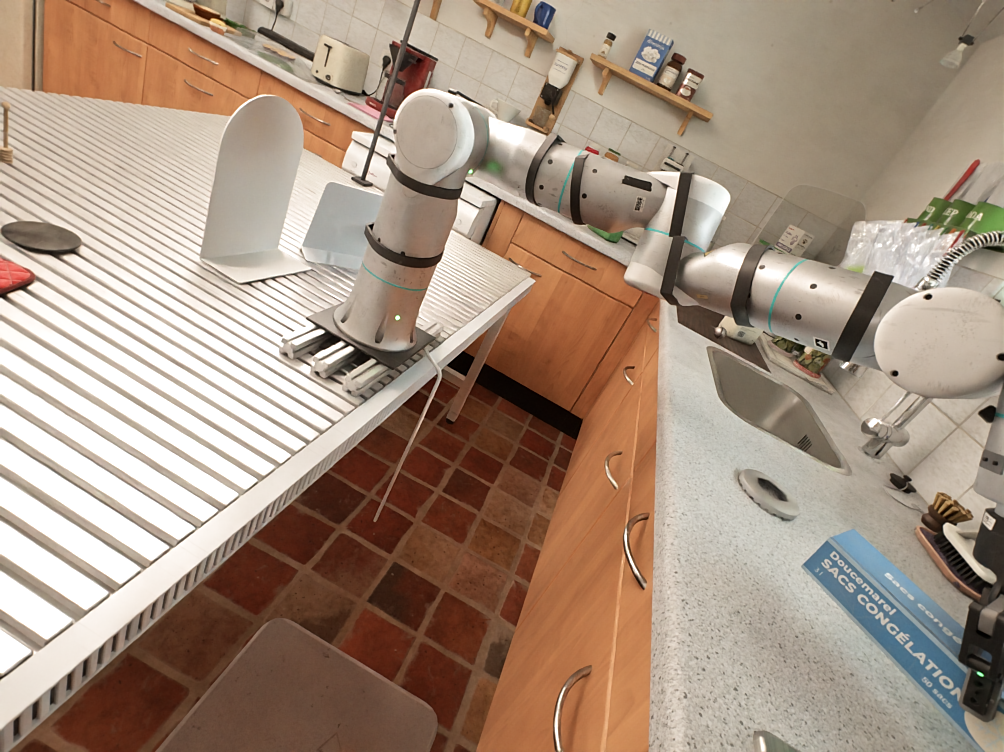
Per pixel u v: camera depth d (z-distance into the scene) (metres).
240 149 0.920
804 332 0.638
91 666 0.428
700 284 0.733
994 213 1.250
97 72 2.490
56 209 0.911
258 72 2.264
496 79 2.549
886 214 1.999
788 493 0.786
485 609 1.492
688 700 0.409
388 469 1.795
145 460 0.584
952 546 0.850
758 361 1.502
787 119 2.283
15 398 0.570
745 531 0.665
